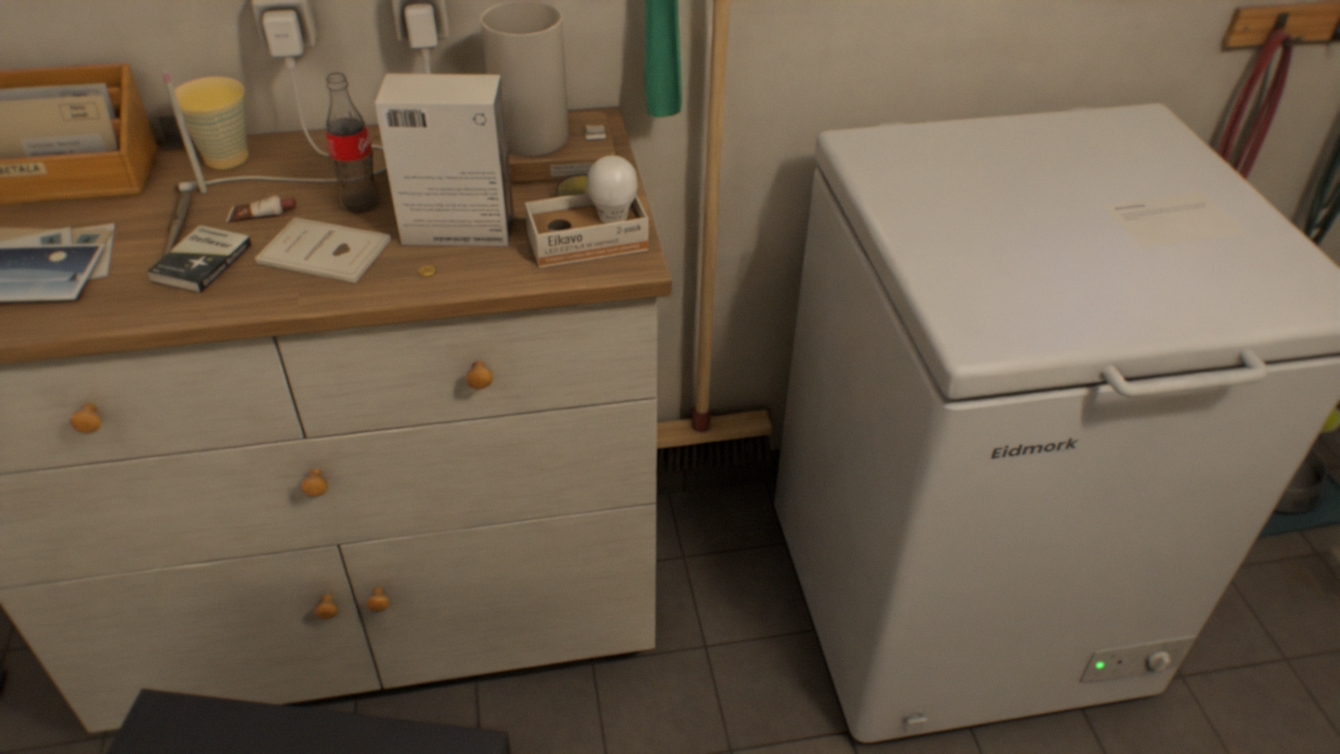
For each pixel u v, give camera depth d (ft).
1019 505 4.445
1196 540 4.872
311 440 4.422
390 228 4.339
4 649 6.113
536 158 4.552
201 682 5.371
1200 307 4.105
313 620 5.204
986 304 4.102
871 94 5.337
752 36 5.013
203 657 5.241
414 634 5.423
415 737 3.915
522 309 4.081
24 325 3.862
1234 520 4.818
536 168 4.560
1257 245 4.414
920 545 4.511
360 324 3.990
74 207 4.422
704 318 5.853
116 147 4.439
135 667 5.199
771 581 6.533
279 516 4.684
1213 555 4.986
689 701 5.924
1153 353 3.946
